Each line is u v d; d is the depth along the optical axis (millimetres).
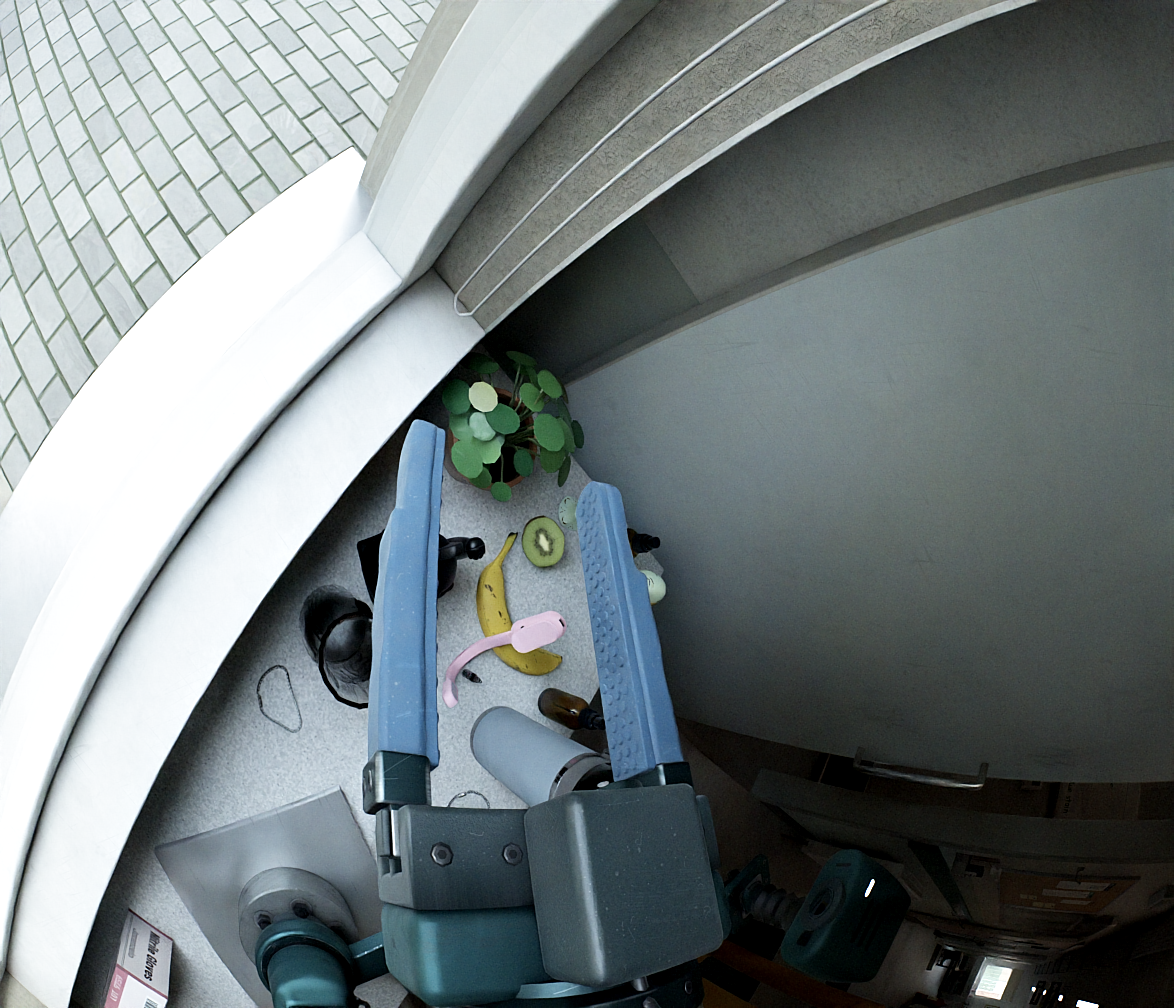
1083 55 139
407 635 113
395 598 116
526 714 625
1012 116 215
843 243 360
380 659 107
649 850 82
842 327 384
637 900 74
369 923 437
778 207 392
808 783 1951
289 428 338
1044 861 1057
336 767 467
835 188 349
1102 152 178
